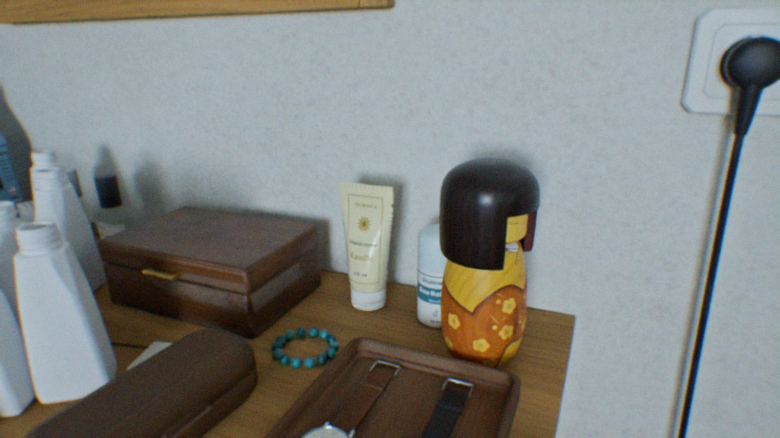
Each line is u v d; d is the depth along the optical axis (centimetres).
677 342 49.4
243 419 39.1
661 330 49.7
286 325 51.8
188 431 35.3
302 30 54.9
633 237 47.9
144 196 73.9
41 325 38.6
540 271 52.8
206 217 60.6
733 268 45.2
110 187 65.7
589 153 47.0
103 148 74.1
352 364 44.2
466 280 41.1
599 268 50.2
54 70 73.0
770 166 41.6
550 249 51.6
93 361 40.8
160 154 69.8
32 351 39.2
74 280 39.0
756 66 36.7
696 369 46.0
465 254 39.6
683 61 41.7
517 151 49.7
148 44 64.3
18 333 40.2
